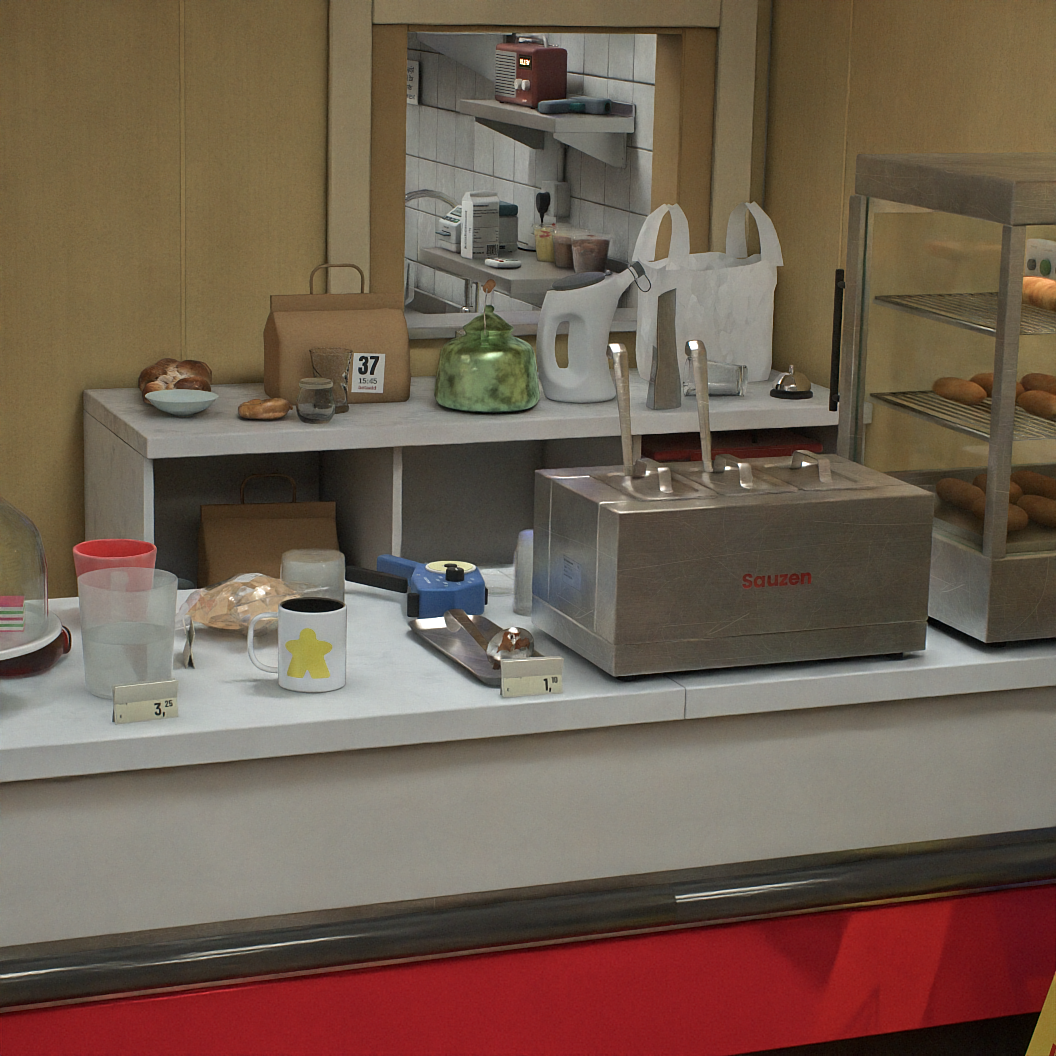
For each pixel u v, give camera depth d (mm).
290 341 5066
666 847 3316
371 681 3235
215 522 5146
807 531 3290
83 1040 3081
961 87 4893
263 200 5264
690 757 3302
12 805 2996
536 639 3446
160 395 4989
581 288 5149
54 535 5251
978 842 3492
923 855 3449
